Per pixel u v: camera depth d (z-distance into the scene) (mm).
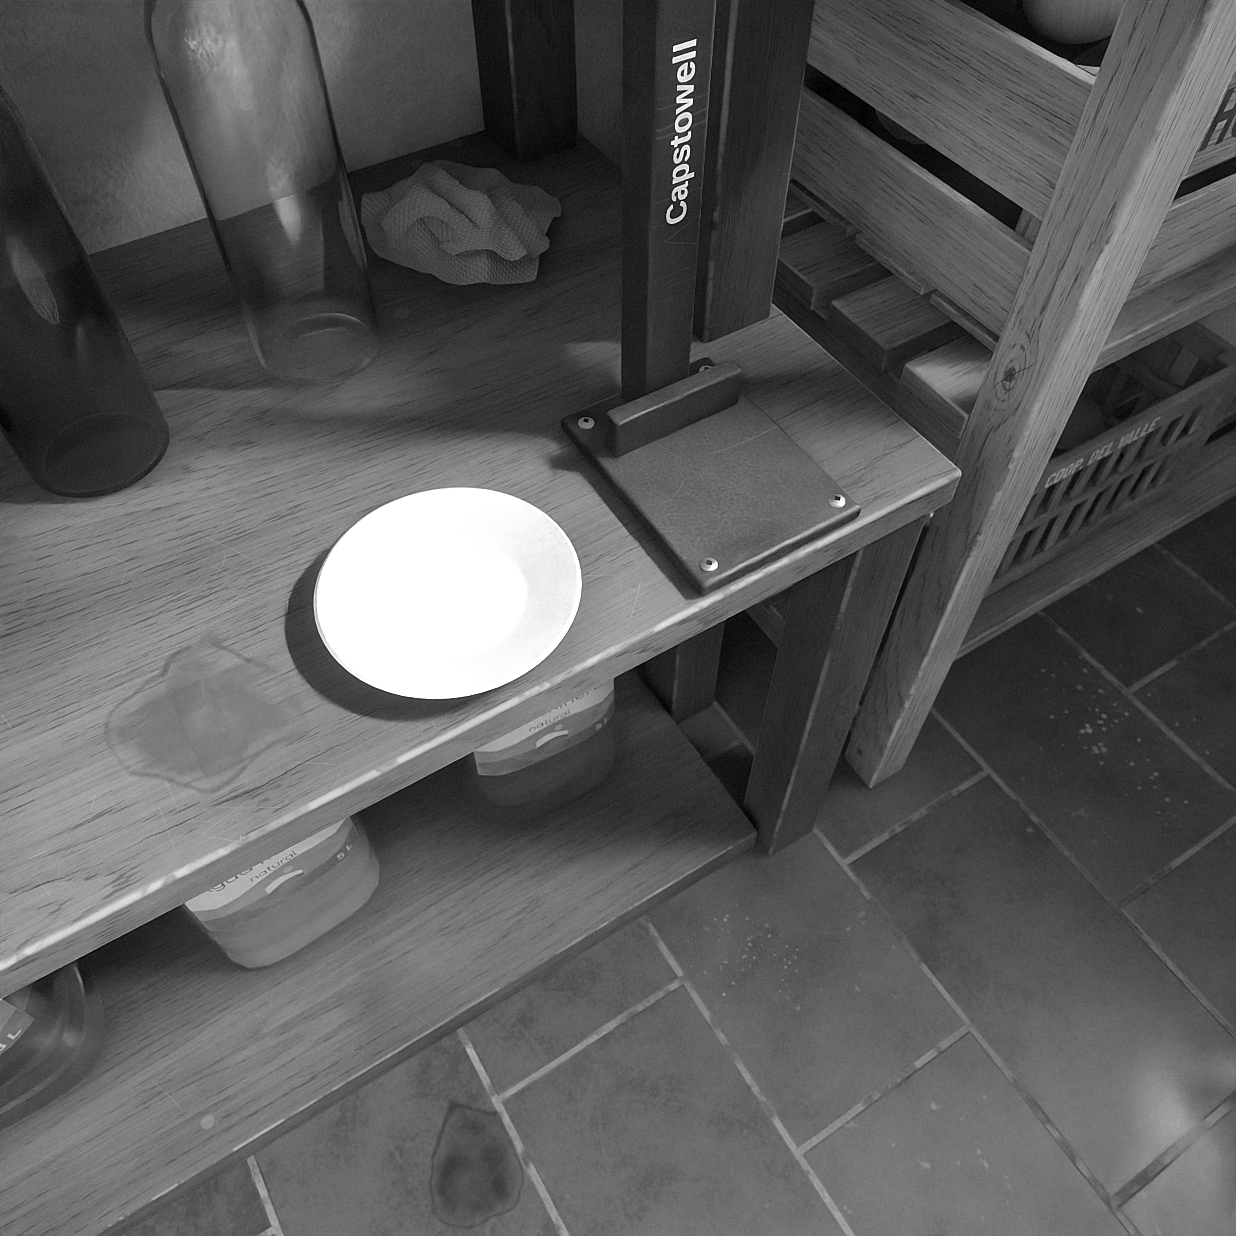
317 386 596
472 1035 826
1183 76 427
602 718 823
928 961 860
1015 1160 773
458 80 730
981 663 1035
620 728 949
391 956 826
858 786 955
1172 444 946
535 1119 789
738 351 614
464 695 454
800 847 919
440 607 495
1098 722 994
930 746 979
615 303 641
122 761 453
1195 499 1043
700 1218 751
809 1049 819
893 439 571
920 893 894
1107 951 865
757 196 555
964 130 603
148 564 518
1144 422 867
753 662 1035
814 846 920
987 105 581
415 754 457
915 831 928
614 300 642
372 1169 769
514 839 885
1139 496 1002
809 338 621
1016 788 954
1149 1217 751
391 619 491
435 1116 790
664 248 476
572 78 707
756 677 1025
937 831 928
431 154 740
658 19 393
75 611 501
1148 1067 811
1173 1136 782
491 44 688
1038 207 581
